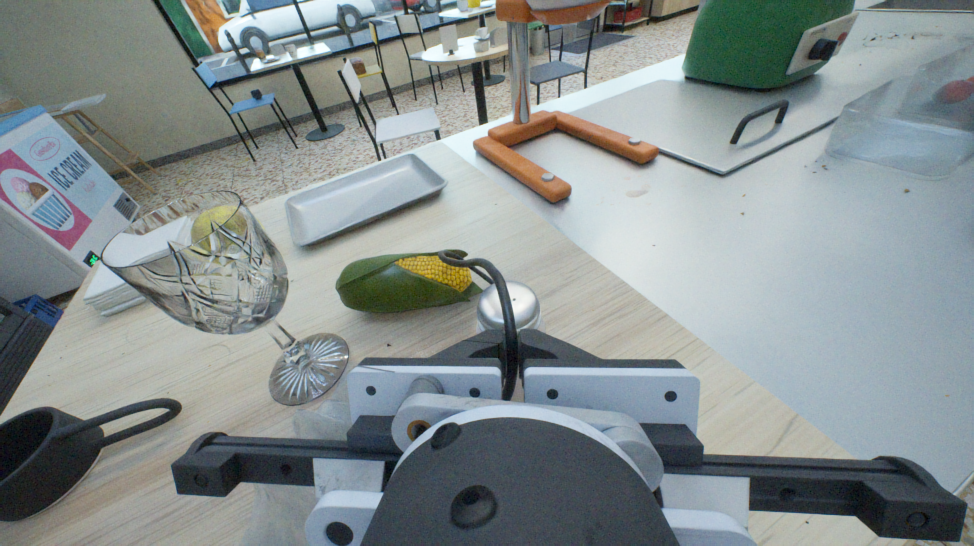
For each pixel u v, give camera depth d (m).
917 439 0.209
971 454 0.200
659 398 0.083
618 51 4.212
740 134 0.470
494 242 0.415
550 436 0.055
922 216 0.339
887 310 0.273
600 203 0.439
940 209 0.342
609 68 3.766
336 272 0.420
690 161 0.470
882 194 0.371
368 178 0.586
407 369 0.091
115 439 0.283
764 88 0.604
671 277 0.332
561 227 0.416
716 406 0.241
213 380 0.327
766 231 0.358
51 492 0.257
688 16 5.006
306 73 3.798
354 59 3.366
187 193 3.016
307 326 0.360
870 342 0.257
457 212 0.476
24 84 2.940
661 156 0.501
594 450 0.055
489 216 0.457
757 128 0.501
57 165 2.127
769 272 0.318
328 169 2.918
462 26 4.240
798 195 0.391
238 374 0.327
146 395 0.326
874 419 0.220
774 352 0.262
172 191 3.107
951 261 0.297
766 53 0.569
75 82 3.066
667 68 0.782
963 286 0.278
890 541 0.179
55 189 2.031
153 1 3.061
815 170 0.420
